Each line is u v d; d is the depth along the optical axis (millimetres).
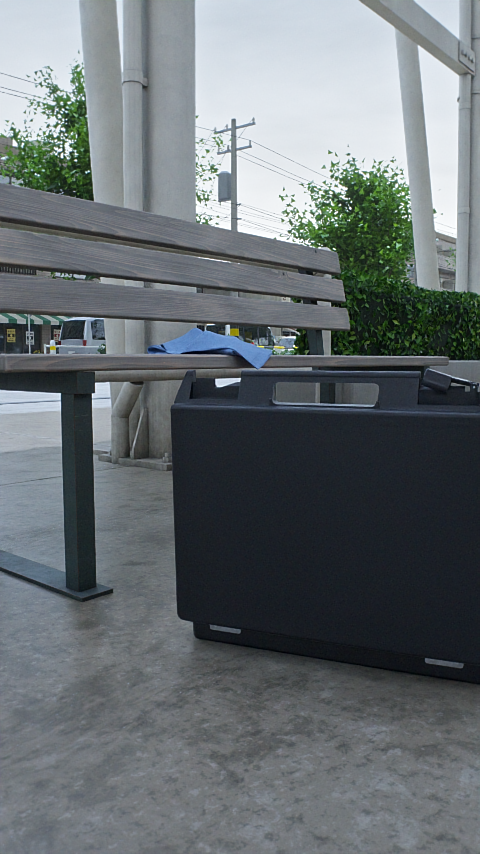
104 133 3007
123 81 2629
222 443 940
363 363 1907
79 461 1226
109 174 3011
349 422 868
